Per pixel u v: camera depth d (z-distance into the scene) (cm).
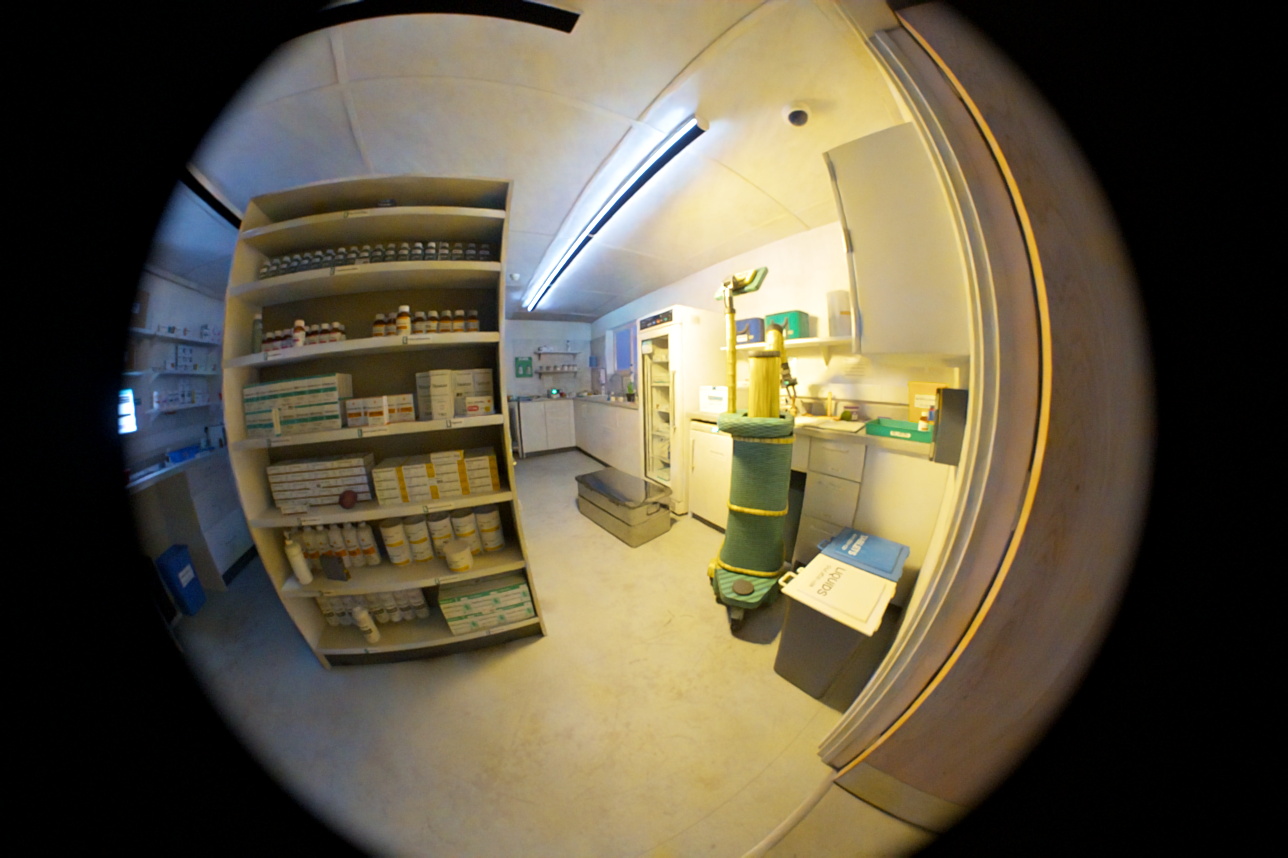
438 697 61.0
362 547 75.6
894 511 93.6
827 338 146.2
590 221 166.2
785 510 109.2
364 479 73.6
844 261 144.9
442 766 33.8
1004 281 18.0
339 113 29.7
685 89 62.4
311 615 54.4
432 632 82.3
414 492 80.1
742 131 82.1
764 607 119.1
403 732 40.0
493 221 83.9
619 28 35.6
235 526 64.8
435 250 82.3
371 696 47.7
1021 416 19.2
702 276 261.6
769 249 192.9
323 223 47.4
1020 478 19.0
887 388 132.3
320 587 54.6
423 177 62.7
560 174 113.6
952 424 45.6
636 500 187.8
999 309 20.0
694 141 92.2
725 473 186.1
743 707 66.8
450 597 85.1
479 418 87.2
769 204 138.0
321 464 63.6
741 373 236.9
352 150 50.8
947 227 30.3
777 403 110.1
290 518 49.1
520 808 27.7
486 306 103.7
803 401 186.8
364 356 78.9
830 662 59.7
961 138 14.0
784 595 125.2
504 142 82.9
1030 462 18.3
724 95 63.3
